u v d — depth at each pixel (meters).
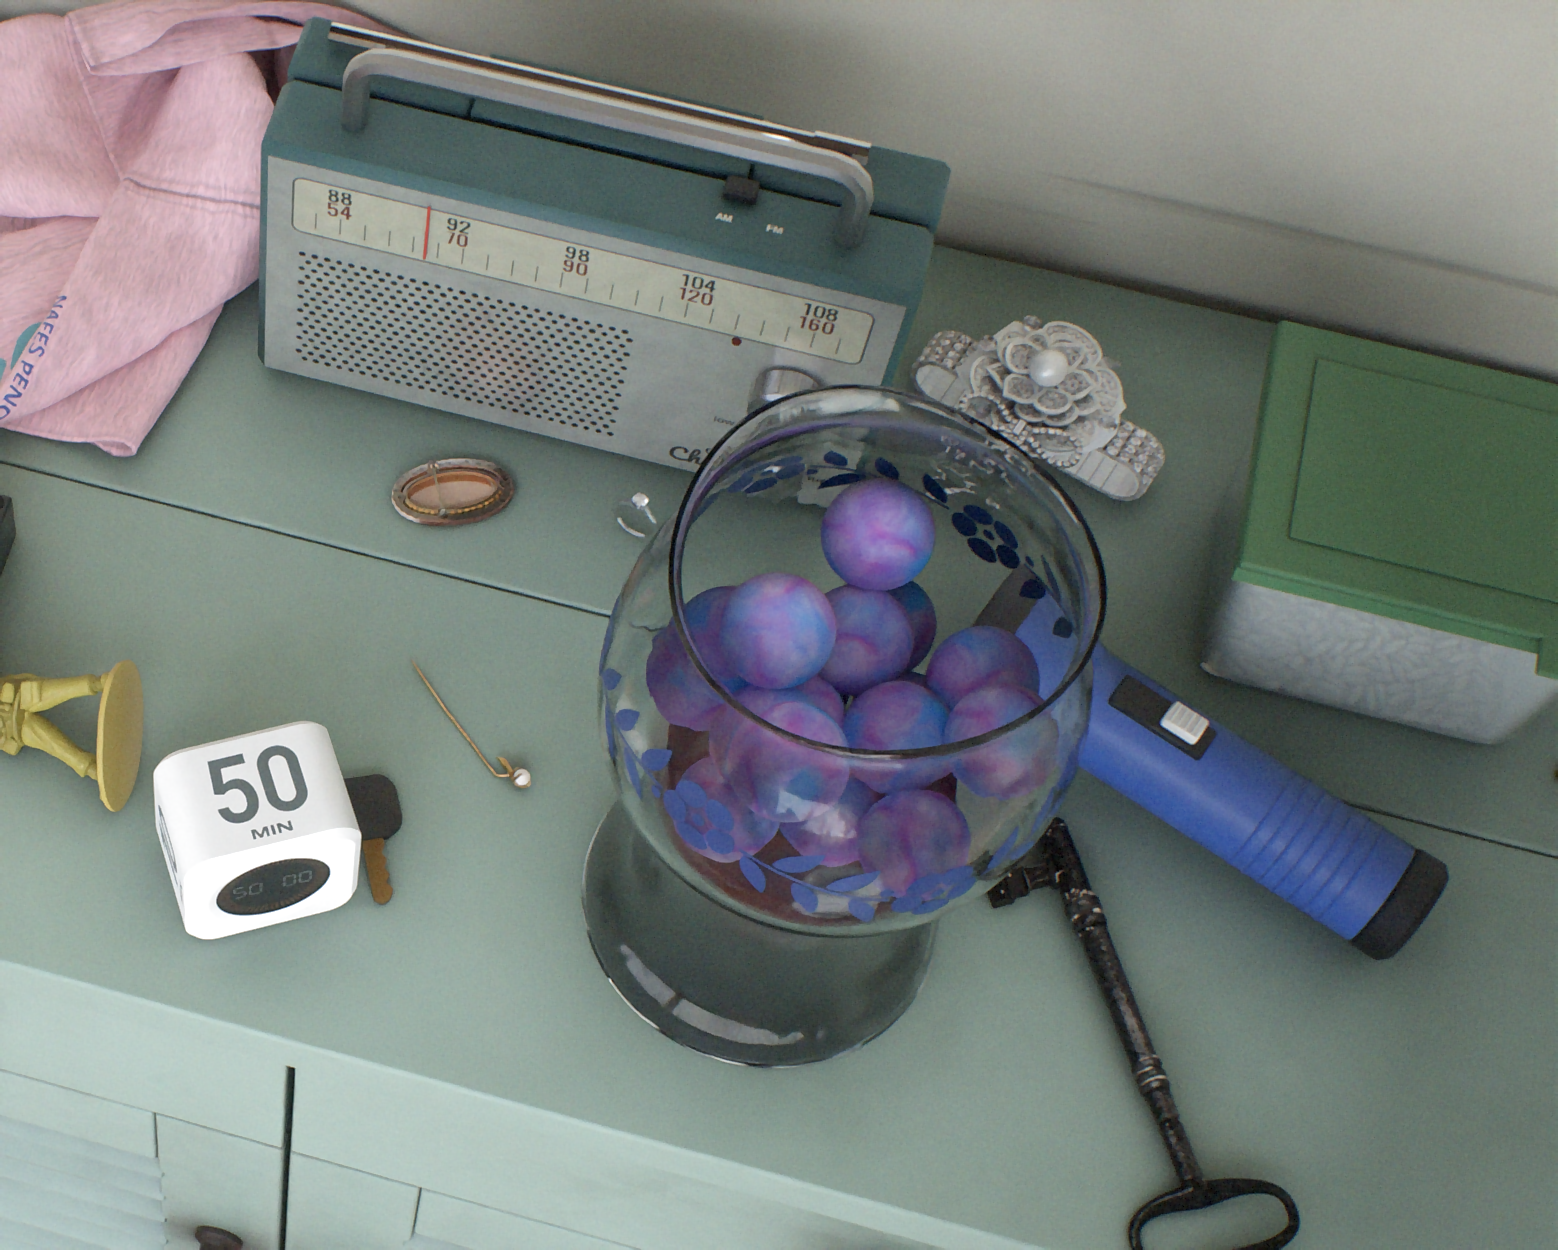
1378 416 1.050
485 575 1.131
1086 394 1.124
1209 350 1.179
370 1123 1.132
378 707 1.105
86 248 1.167
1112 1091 1.036
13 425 1.159
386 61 1.017
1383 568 1.023
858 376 1.063
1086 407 1.125
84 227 1.187
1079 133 1.140
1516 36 1.037
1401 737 1.100
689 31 1.153
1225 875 1.074
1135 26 1.084
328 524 1.141
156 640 1.117
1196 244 1.175
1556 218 1.107
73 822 1.083
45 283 1.171
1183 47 1.086
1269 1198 1.018
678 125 1.004
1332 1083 1.038
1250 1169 1.023
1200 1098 1.035
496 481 1.146
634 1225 1.146
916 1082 1.037
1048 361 1.115
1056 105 1.131
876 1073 1.039
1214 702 1.107
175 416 1.163
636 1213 1.134
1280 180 1.131
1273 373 1.060
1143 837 1.081
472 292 1.085
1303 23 1.060
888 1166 1.023
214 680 1.110
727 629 0.895
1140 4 1.074
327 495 1.147
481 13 1.179
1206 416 1.165
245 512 1.143
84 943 1.061
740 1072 1.039
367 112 1.046
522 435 1.160
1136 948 1.061
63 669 1.112
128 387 1.160
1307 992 1.053
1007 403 1.131
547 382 1.121
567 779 1.091
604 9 1.156
